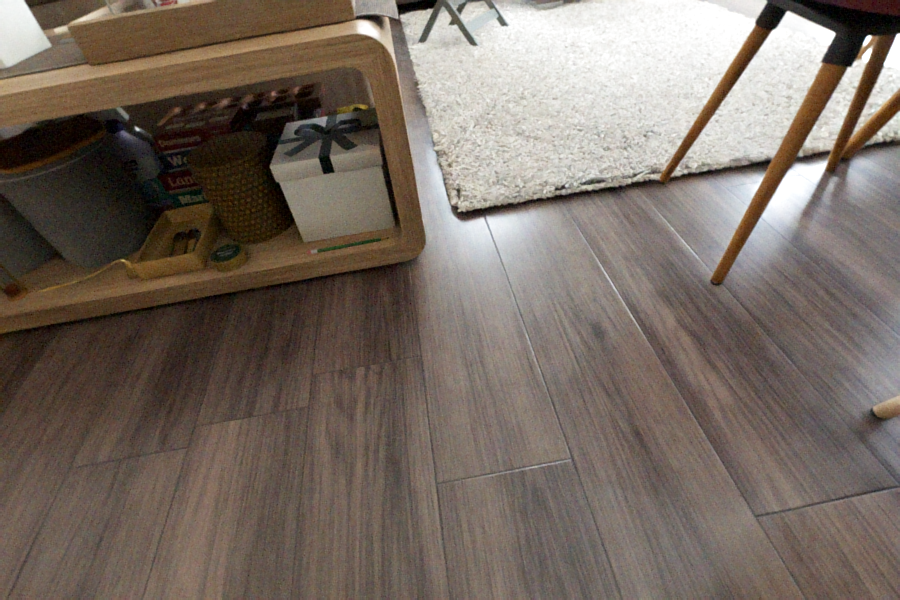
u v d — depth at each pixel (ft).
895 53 5.020
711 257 2.855
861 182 3.274
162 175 3.439
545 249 3.090
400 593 1.683
